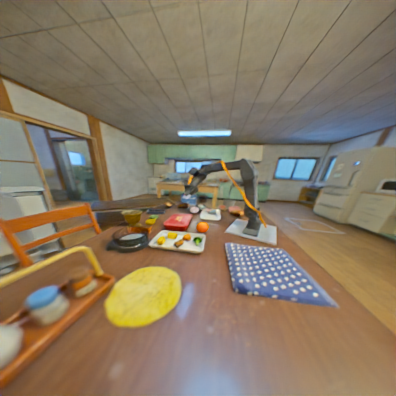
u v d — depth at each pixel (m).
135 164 4.148
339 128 2.727
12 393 0.164
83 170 4.994
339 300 0.309
